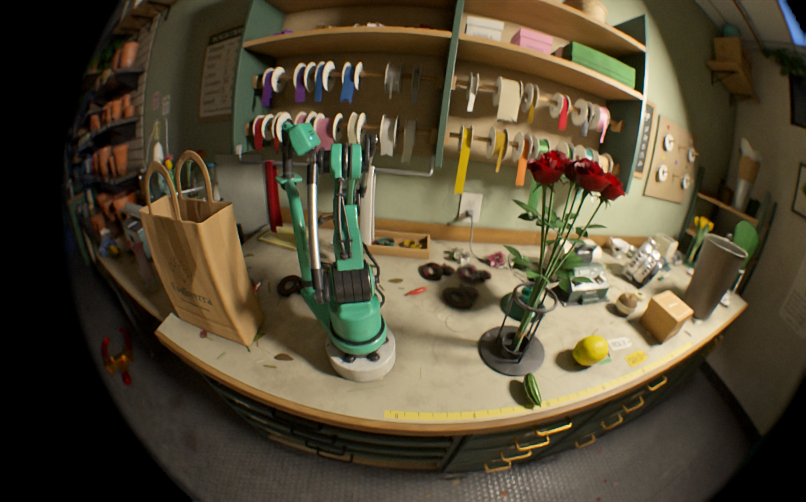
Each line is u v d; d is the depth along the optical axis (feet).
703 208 3.776
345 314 1.106
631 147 2.346
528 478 1.939
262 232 2.603
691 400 2.382
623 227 3.578
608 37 1.957
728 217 3.501
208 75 2.020
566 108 2.323
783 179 1.601
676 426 1.954
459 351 1.581
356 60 2.375
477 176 3.047
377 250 2.665
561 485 1.687
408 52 2.337
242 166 2.622
